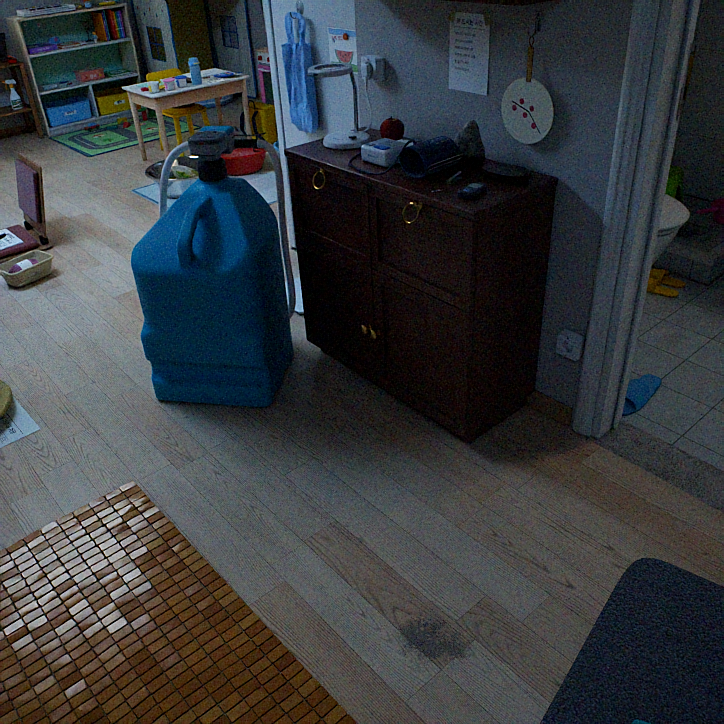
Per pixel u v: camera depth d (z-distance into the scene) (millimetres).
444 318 1943
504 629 1596
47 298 3119
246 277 2116
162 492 2033
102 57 5826
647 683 1451
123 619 1660
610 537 1808
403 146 2001
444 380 2055
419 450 2135
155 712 1459
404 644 1577
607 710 1407
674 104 1620
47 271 3302
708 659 1487
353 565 1775
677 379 2375
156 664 1557
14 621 1668
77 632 1634
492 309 1906
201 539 1873
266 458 2138
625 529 1828
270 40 2838
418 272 1951
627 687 1446
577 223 1881
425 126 2172
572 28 1666
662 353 2512
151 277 2135
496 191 1791
